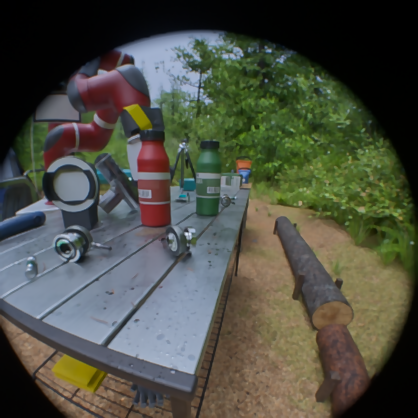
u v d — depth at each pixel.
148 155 0.370
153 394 0.456
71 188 0.363
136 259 0.269
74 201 0.368
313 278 1.248
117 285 0.207
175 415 0.225
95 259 0.265
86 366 0.497
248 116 8.106
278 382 0.795
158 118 0.446
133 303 0.180
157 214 0.415
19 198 1.654
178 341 0.141
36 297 0.177
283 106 7.840
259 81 7.377
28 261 0.223
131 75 0.387
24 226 0.375
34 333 0.137
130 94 0.400
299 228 2.870
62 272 0.227
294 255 1.695
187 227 0.279
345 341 0.786
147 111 0.428
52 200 0.350
